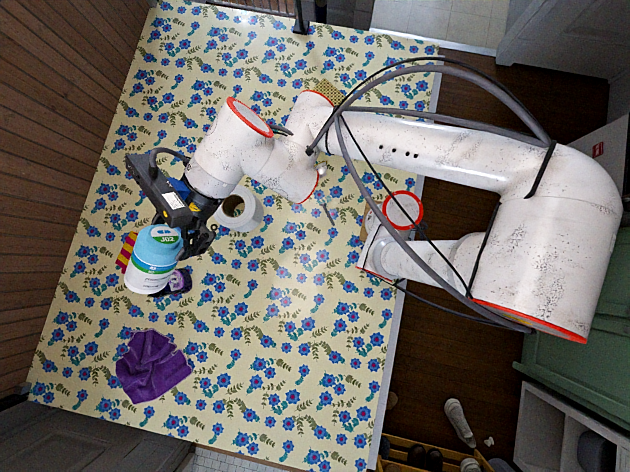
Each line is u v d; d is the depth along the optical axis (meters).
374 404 0.824
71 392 0.848
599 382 1.043
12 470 1.057
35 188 0.772
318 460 0.806
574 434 1.172
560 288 0.242
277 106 0.963
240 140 0.338
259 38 1.001
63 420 1.357
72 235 0.910
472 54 1.780
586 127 1.696
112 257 0.903
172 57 0.998
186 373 0.846
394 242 0.597
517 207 0.290
